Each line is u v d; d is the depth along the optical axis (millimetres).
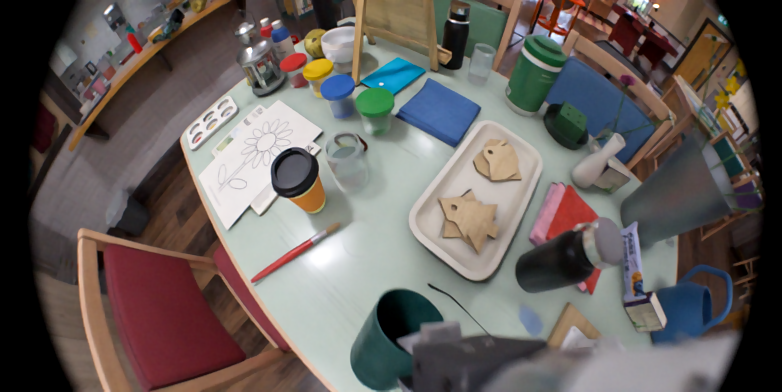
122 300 213
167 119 1169
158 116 1088
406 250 369
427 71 587
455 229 373
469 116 493
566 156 457
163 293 327
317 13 591
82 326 386
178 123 1273
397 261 361
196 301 413
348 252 368
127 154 961
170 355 231
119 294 215
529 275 300
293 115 503
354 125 493
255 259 359
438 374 84
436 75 578
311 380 826
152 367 180
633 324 273
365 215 397
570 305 302
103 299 668
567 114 447
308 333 308
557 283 246
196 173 449
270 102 548
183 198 1257
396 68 578
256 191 411
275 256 363
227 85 1493
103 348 119
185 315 342
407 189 419
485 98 537
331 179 431
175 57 981
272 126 490
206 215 1197
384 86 541
